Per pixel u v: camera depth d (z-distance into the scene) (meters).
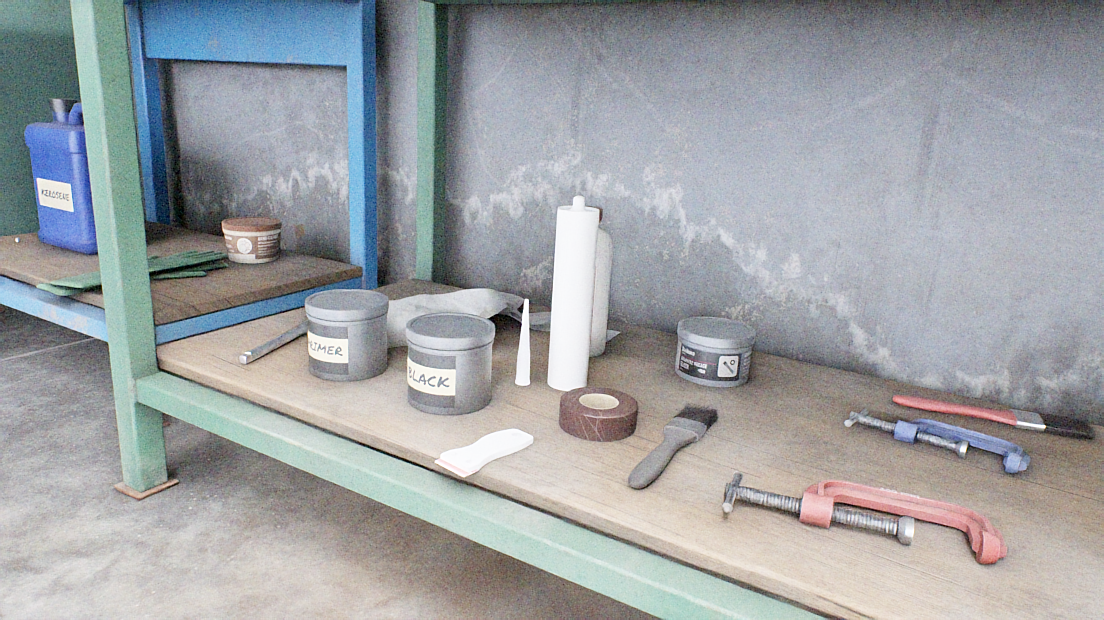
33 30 1.675
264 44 1.509
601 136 1.247
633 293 1.277
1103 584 0.588
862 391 0.965
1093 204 0.926
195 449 1.094
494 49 1.318
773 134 1.104
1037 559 0.616
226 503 0.961
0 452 1.056
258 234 1.434
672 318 1.249
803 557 0.601
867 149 1.044
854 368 1.114
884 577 0.581
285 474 1.039
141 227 0.898
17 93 1.671
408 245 1.515
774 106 1.096
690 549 0.609
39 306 1.217
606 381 0.950
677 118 1.174
